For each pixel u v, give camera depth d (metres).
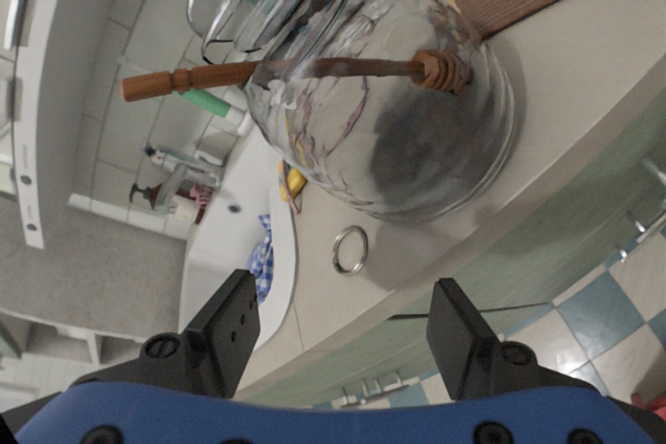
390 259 0.139
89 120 0.339
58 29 0.156
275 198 0.253
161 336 0.051
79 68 0.247
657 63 0.077
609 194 0.182
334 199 0.190
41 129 0.204
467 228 0.116
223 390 0.061
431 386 0.902
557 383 0.056
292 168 0.227
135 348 0.544
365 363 0.279
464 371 0.070
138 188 0.436
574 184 0.135
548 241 0.194
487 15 0.142
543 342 0.721
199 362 0.053
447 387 0.079
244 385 0.200
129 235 0.516
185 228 0.618
